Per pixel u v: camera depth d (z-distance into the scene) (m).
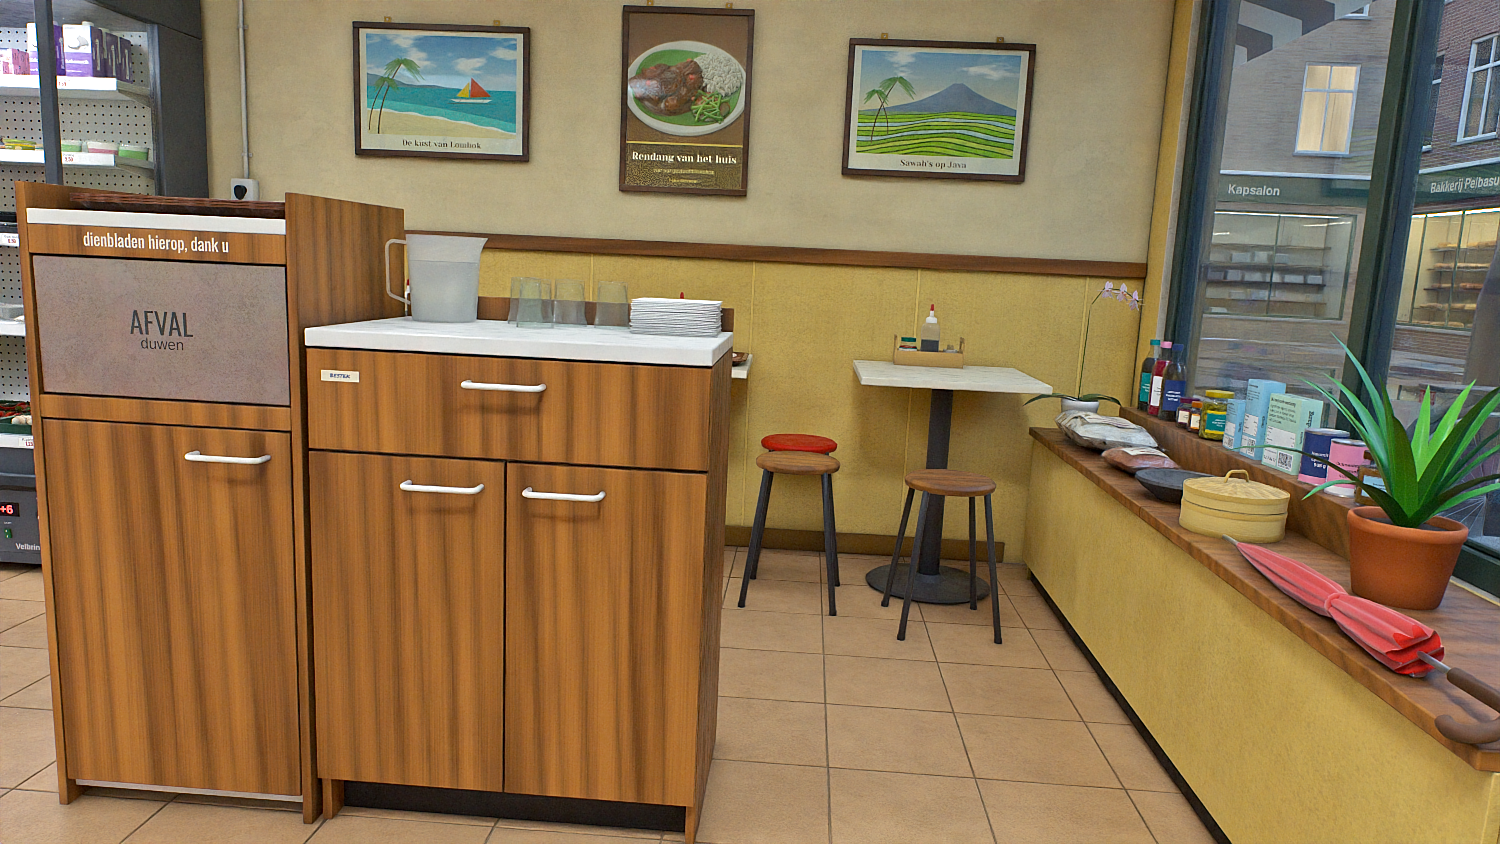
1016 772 2.128
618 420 1.659
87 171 3.514
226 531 1.734
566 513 1.690
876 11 3.418
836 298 3.580
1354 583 1.678
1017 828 1.912
